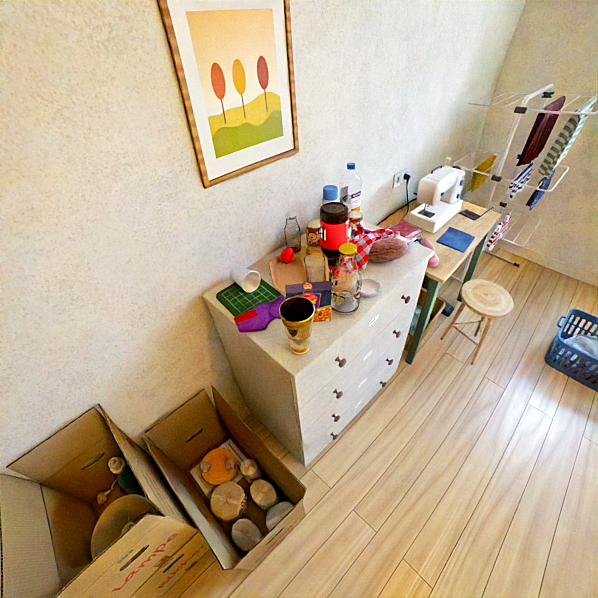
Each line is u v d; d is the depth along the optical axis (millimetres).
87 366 894
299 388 900
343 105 1121
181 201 873
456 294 2304
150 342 1035
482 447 1466
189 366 1230
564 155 1810
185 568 1149
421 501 1323
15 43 489
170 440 1305
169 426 1269
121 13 559
